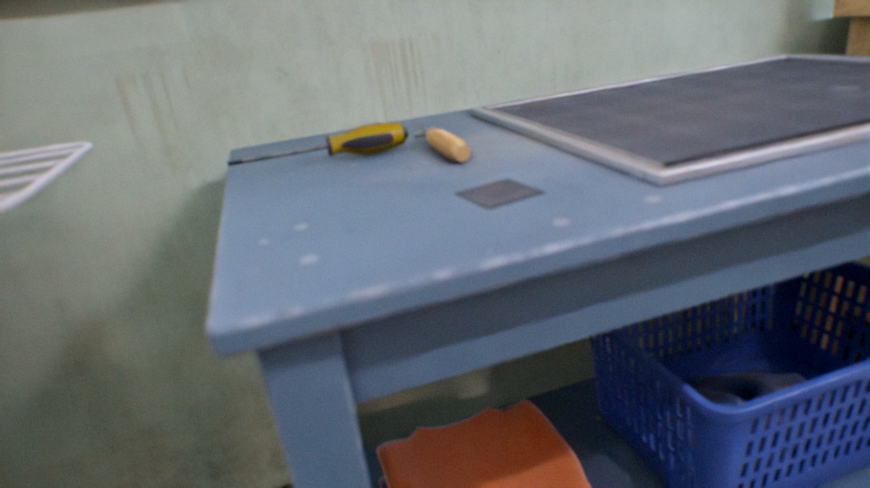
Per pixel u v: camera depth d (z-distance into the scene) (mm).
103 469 1025
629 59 1069
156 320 963
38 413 955
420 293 377
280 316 353
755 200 441
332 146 693
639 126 657
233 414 1068
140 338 965
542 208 469
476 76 989
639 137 611
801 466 884
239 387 1053
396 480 847
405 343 435
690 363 1130
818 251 542
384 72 939
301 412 406
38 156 637
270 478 1142
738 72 941
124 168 869
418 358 443
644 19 1051
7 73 784
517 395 1268
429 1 923
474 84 993
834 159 500
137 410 1007
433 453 923
